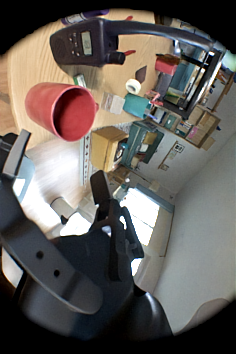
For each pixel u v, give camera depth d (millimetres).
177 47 476
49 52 81
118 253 52
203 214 1675
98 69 175
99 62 81
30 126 141
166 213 2745
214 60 330
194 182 2737
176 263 1482
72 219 1381
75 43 65
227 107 1498
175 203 3200
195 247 1355
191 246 1455
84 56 80
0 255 720
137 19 102
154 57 292
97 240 54
